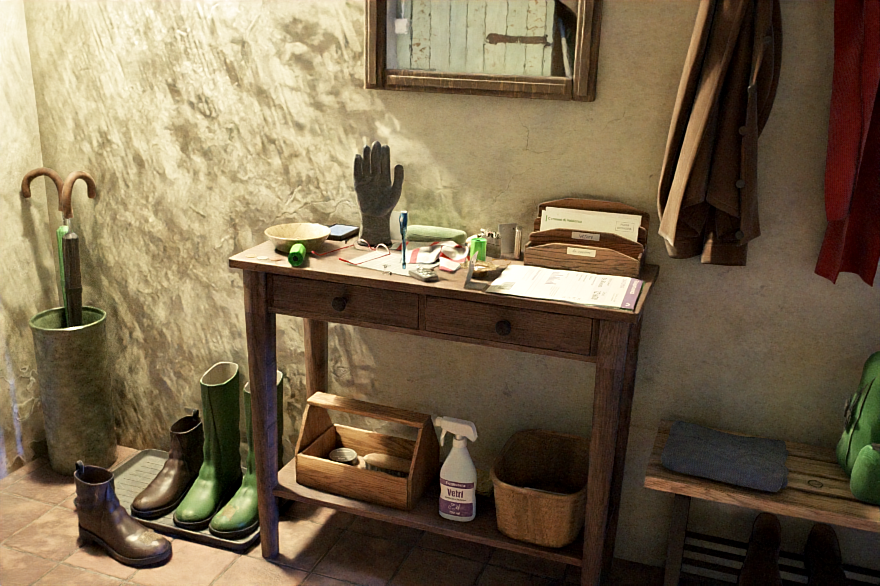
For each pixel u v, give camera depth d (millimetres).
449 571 2161
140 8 2255
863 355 1881
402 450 2230
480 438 2274
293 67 2151
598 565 1867
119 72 2333
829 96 1760
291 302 1954
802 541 2051
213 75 2236
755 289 1919
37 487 2484
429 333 1857
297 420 2462
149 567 2143
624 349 1709
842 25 1652
